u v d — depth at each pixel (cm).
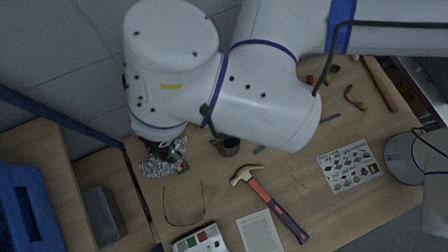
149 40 22.3
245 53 30.1
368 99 97.8
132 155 92.2
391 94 98.3
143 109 30.1
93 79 54.2
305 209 87.3
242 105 27.9
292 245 84.3
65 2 35.4
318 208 87.4
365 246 165.0
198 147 92.9
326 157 91.9
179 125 34.7
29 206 46.9
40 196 48.6
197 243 84.3
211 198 88.3
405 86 171.6
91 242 49.6
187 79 24.8
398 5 26.4
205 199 88.2
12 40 37.2
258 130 29.6
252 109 28.2
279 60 29.6
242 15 33.4
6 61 40.1
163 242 84.6
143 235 85.2
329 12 29.1
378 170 90.7
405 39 27.8
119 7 40.2
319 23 30.0
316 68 101.2
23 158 53.9
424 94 126.2
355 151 92.5
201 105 27.8
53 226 48.0
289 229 84.7
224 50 67.8
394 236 166.6
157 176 71.5
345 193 88.7
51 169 53.3
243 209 87.3
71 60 46.2
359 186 89.3
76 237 49.8
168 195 88.5
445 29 25.7
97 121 72.9
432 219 67.2
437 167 70.0
